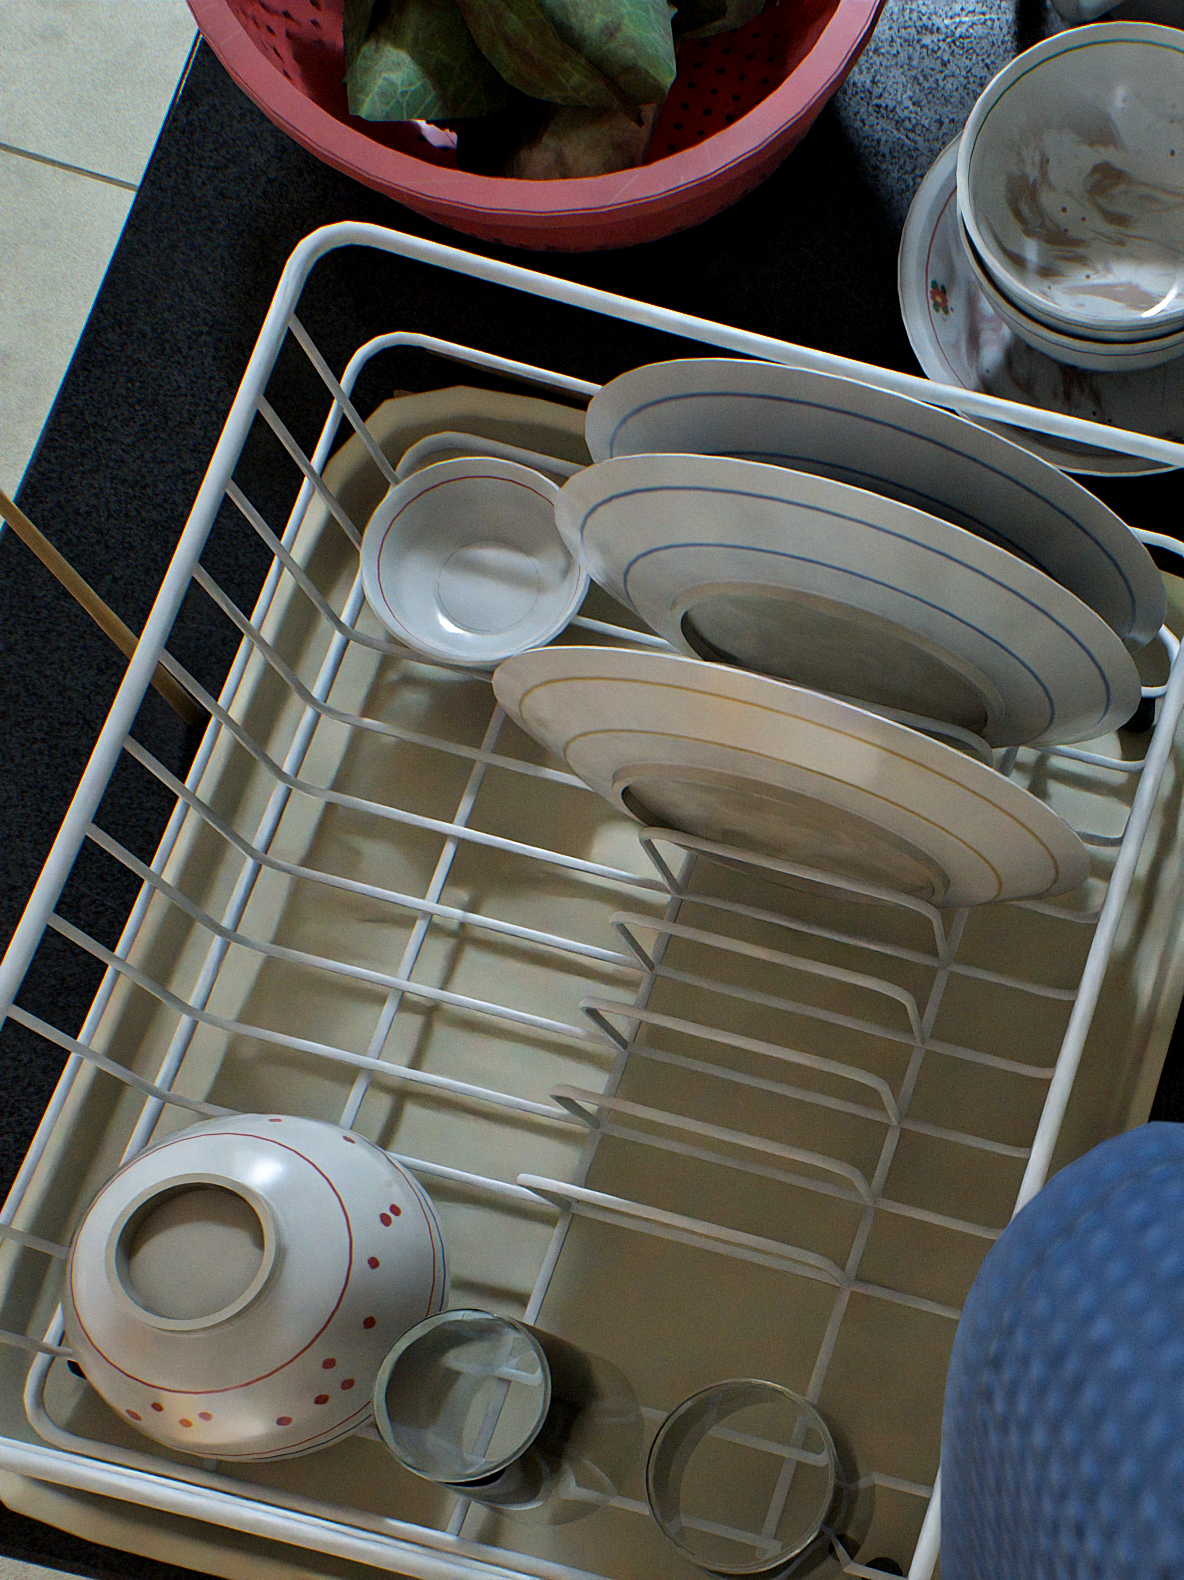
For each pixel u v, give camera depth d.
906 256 0.792
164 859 0.682
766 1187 0.732
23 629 0.787
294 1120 0.679
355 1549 0.579
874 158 0.834
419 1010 0.749
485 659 0.728
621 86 0.754
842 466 0.594
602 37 0.749
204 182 0.831
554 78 0.759
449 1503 0.707
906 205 0.829
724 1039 0.642
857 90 0.841
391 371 0.813
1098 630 0.606
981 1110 0.738
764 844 0.660
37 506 0.799
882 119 0.838
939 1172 0.733
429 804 0.768
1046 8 0.849
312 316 0.818
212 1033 0.748
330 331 0.817
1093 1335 0.204
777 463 0.602
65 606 0.789
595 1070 0.743
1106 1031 0.745
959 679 0.638
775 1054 0.641
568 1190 0.630
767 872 0.690
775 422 0.590
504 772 0.771
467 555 0.757
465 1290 0.724
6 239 1.686
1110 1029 0.745
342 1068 0.744
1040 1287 0.218
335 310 0.819
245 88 0.736
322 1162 0.658
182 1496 0.583
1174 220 0.786
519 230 0.755
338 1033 0.747
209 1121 0.677
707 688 0.559
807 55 0.815
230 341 0.816
